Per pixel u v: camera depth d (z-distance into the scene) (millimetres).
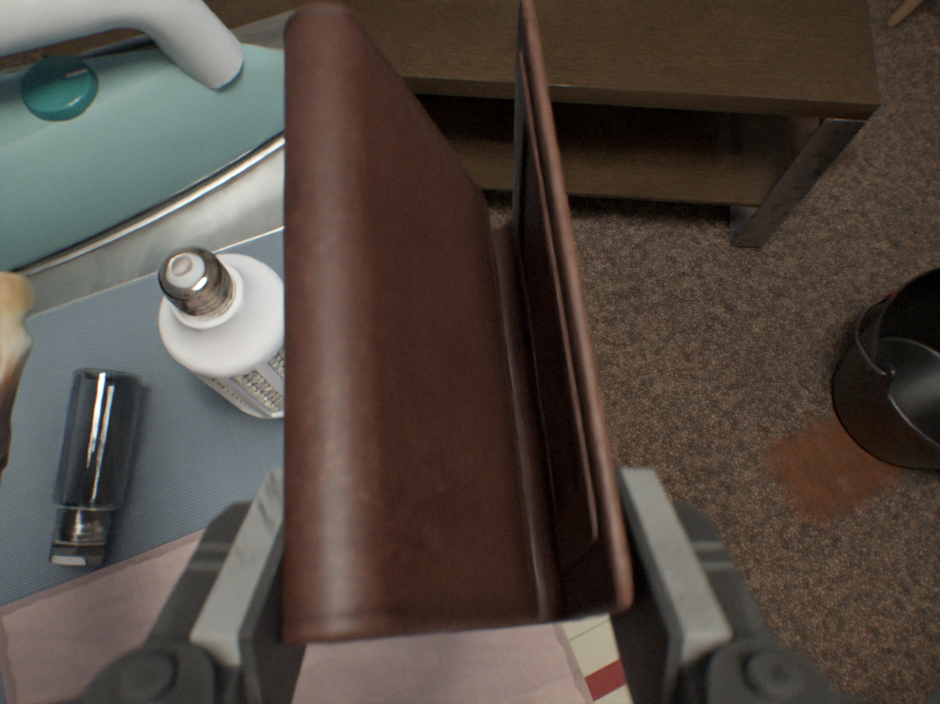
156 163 427
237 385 338
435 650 361
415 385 111
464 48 1019
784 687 67
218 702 71
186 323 300
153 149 419
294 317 100
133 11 355
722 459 1273
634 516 96
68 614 369
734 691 68
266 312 318
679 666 78
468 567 114
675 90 992
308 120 111
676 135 1297
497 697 353
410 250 122
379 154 118
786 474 1262
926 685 1153
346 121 112
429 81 1010
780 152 1284
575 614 134
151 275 432
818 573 1210
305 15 119
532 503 164
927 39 1561
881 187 1445
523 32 121
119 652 363
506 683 356
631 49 1015
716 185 1263
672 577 85
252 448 396
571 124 1307
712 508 1246
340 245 103
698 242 1410
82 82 392
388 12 1041
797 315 1359
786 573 1210
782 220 1289
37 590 374
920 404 1295
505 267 186
